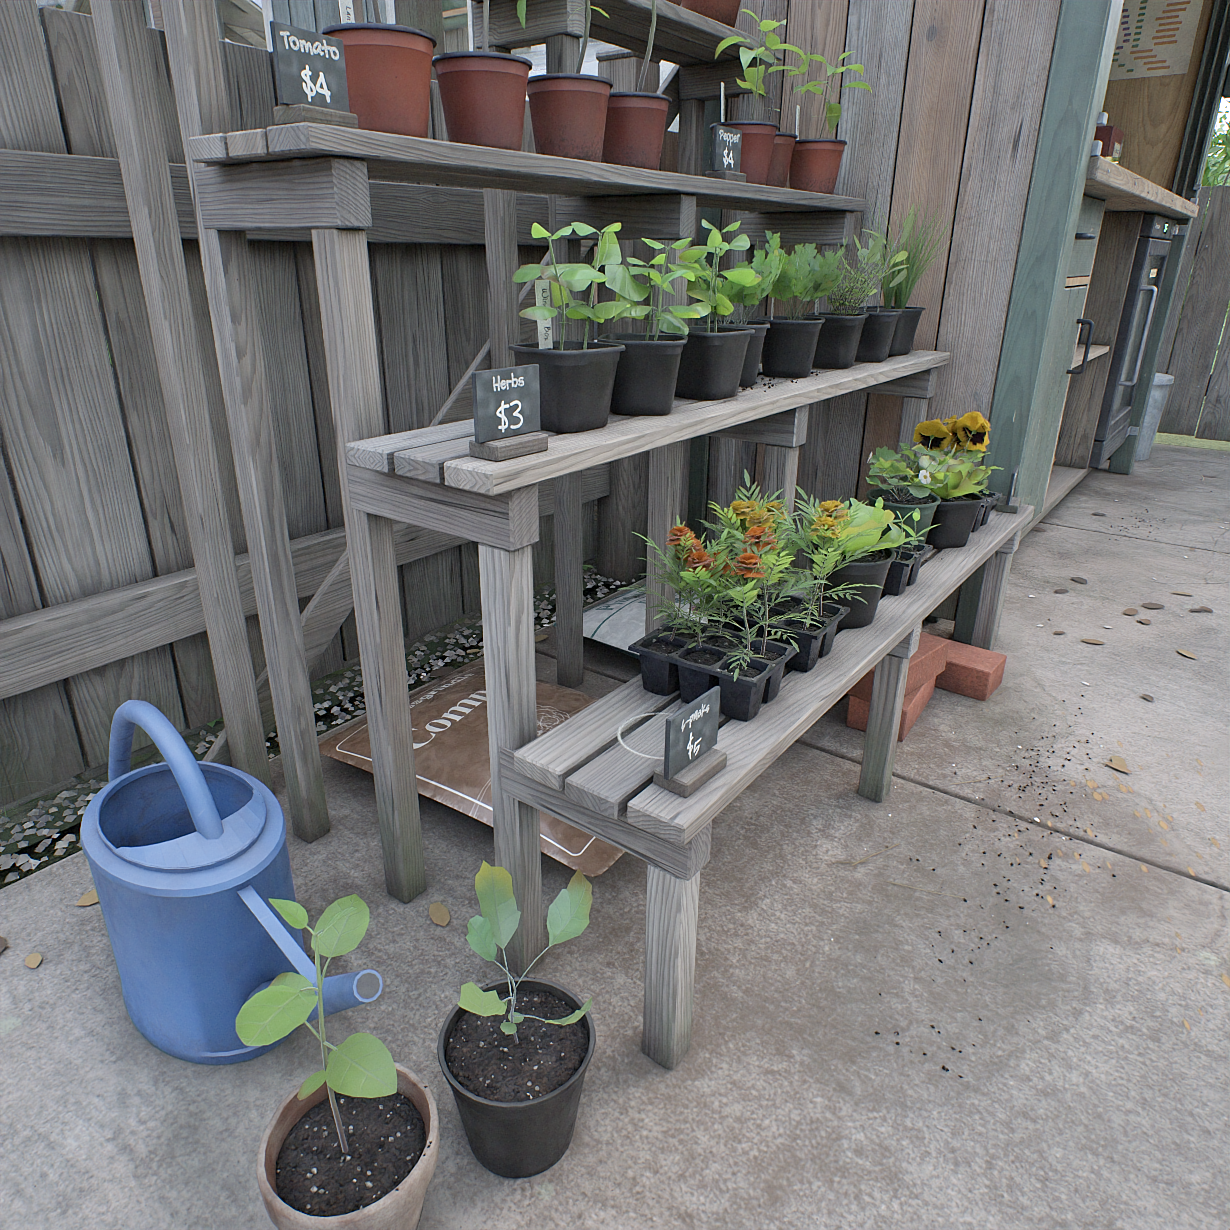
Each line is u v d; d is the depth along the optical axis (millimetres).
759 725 805
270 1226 675
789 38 1563
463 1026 728
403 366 1461
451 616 1696
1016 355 1491
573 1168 719
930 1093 786
